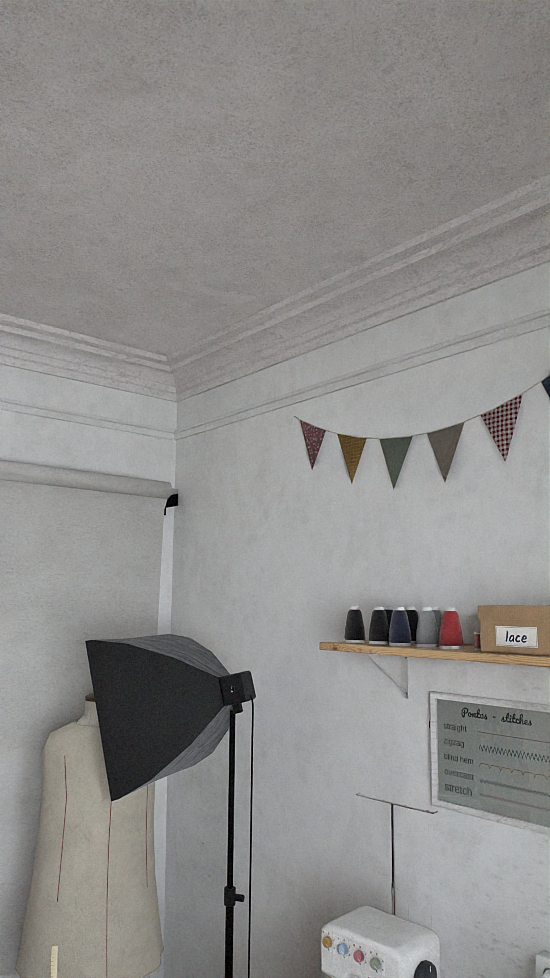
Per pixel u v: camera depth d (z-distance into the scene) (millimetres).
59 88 1436
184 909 2826
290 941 2349
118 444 3063
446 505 2066
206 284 2365
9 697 2584
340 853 2225
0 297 2465
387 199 1848
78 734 2235
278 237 2052
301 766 2405
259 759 2575
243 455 2853
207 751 2317
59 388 2911
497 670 1878
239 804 2634
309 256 2166
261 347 2771
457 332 2102
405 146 1625
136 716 2068
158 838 2959
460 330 2094
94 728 2257
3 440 2731
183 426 3227
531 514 1853
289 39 1307
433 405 2142
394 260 2140
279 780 2481
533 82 1407
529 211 1814
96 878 2127
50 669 2699
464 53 1334
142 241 2077
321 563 2440
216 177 1756
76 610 2790
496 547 1923
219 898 2663
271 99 1472
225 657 2798
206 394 3110
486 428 1989
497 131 1564
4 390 2756
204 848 2768
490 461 1967
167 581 3143
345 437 2399
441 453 2075
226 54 1346
